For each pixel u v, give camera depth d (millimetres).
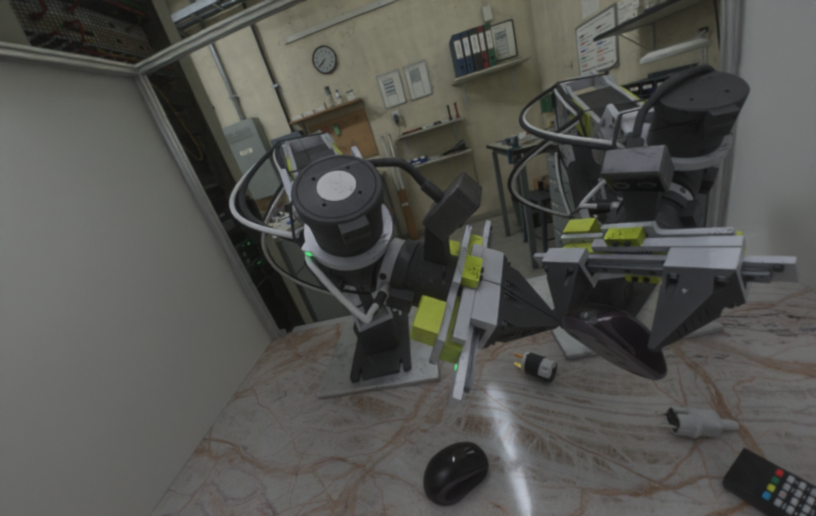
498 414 445
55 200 422
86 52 645
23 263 371
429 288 246
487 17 2620
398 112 2996
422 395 520
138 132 581
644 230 250
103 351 442
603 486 324
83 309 429
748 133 513
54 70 448
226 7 2638
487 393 485
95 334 437
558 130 421
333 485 416
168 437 505
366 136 3125
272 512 403
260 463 482
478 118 3008
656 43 1402
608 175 236
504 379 500
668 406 379
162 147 631
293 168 366
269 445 512
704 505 280
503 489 352
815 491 243
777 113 455
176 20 2529
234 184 1059
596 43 1838
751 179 529
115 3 686
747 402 350
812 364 361
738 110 201
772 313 449
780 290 483
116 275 486
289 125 3071
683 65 1291
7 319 344
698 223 251
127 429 446
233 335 711
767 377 368
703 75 232
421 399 513
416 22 2703
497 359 545
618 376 441
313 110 2946
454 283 234
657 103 239
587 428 387
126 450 437
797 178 449
